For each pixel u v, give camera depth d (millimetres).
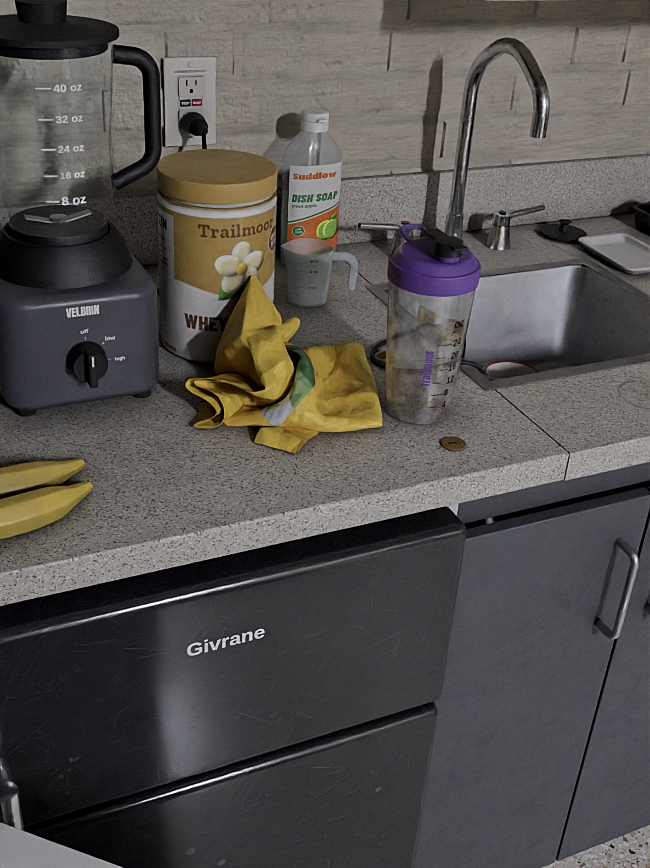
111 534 911
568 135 1662
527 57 1306
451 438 1083
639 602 1327
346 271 1472
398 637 1085
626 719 1459
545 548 1193
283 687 1048
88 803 1014
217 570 961
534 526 1165
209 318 1167
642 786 1577
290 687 1053
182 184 1096
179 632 951
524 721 1353
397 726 1163
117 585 935
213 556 943
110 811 1038
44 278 1028
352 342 1218
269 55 1391
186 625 951
